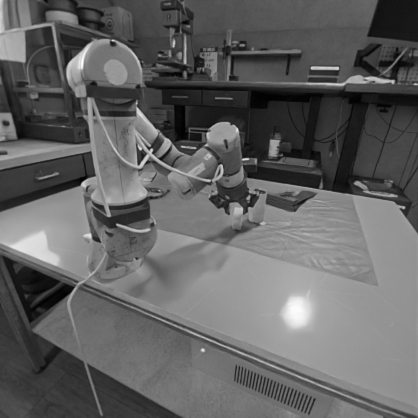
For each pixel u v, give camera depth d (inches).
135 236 15.39
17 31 42.46
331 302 19.17
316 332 16.54
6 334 45.41
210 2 66.43
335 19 61.39
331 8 59.42
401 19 43.89
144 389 29.80
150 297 18.88
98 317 39.35
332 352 15.21
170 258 23.67
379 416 27.93
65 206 33.74
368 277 22.16
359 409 28.62
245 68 75.05
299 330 16.64
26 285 45.81
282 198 35.98
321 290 20.39
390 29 44.80
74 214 31.56
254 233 28.88
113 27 69.57
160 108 90.94
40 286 46.61
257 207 30.04
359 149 71.85
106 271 20.25
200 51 77.91
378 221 33.54
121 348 34.62
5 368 39.56
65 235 26.70
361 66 58.18
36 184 40.12
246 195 24.02
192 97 55.29
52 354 42.39
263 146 82.14
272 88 48.25
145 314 19.73
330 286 20.89
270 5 62.86
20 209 32.27
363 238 28.85
